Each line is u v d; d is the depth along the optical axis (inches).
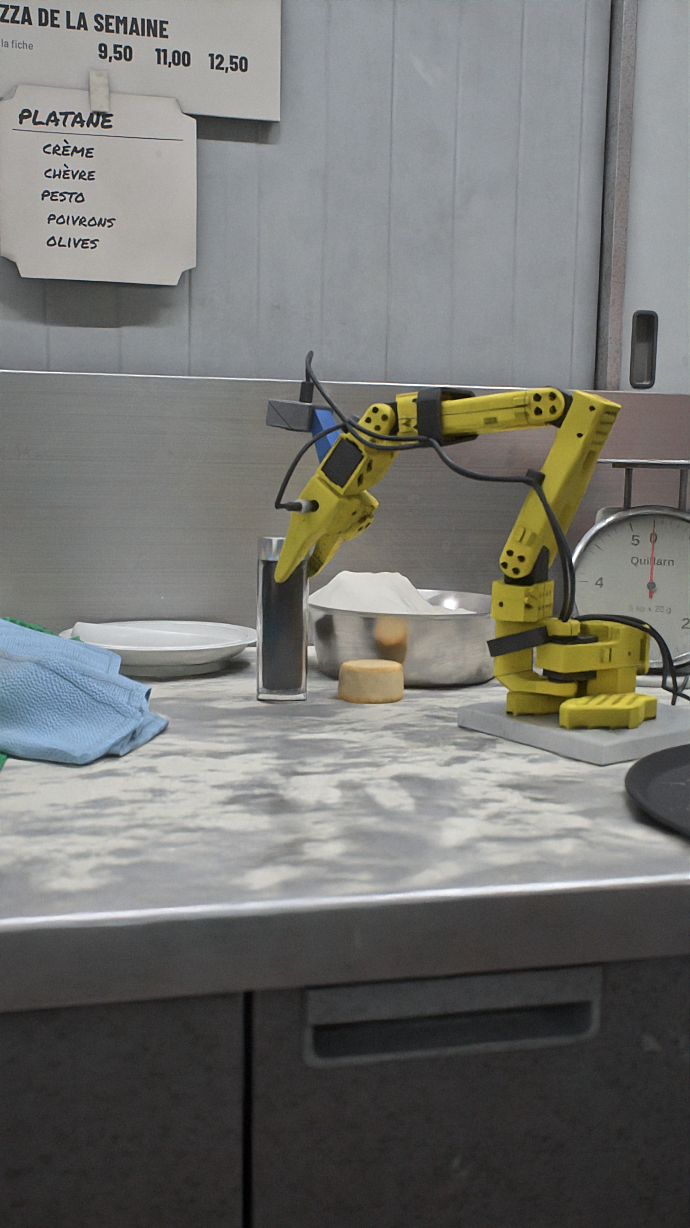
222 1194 23.03
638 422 54.59
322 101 51.30
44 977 20.80
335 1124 23.37
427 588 53.36
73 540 49.61
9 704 32.25
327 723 36.78
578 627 34.39
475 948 22.60
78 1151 22.26
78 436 49.11
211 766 31.19
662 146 54.43
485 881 22.99
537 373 55.08
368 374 53.32
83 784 29.27
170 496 50.27
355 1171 23.60
